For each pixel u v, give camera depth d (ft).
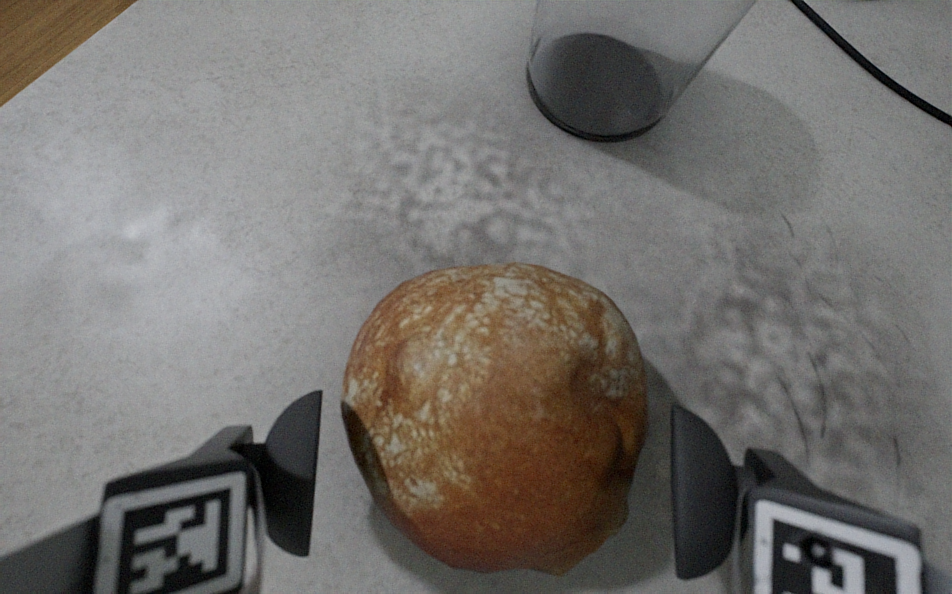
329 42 0.646
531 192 0.585
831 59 0.752
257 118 0.583
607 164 0.616
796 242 0.600
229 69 0.608
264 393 0.456
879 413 0.520
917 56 0.780
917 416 0.524
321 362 0.474
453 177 0.581
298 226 0.531
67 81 0.573
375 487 0.320
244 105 0.589
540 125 0.630
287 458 0.266
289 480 0.259
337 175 0.563
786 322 0.552
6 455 0.412
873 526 0.177
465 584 0.412
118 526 0.181
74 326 0.461
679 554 0.252
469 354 0.294
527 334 0.296
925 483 0.494
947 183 0.672
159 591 0.185
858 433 0.508
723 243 0.587
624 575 0.429
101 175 0.529
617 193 0.599
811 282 0.579
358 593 0.401
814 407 0.514
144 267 0.492
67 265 0.484
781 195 0.628
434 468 0.283
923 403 0.531
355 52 0.644
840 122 0.697
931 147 0.697
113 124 0.557
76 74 0.579
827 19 0.792
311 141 0.578
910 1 0.840
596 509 0.302
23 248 0.486
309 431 0.275
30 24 3.656
